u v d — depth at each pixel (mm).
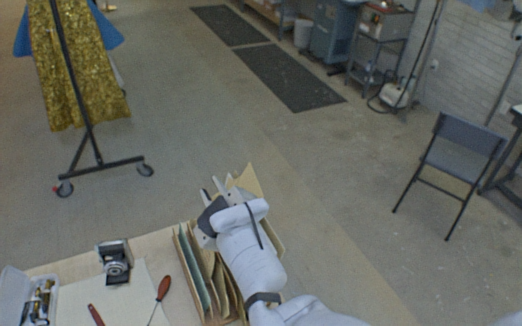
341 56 4025
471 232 2292
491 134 1755
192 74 3855
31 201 2304
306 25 4599
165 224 2221
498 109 2836
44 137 2851
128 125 3040
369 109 3464
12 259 1945
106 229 2167
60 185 2273
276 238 805
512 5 2499
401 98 3255
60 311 859
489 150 1812
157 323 859
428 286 1968
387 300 1893
